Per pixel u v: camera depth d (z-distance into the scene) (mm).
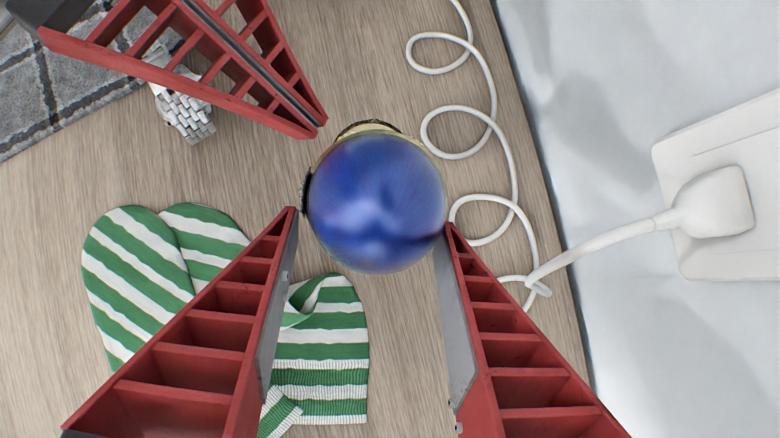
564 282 321
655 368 247
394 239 124
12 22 101
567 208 321
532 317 313
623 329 277
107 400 80
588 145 278
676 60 187
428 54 326
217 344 110
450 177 316
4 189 260
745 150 131
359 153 133
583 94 270
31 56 270
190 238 278
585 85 266
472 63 331
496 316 125
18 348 248
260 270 127
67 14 109
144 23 288
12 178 262
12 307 251
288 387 277
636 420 273
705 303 200
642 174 233
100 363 259
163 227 274
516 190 318
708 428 203
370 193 123
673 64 190
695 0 164
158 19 118
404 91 319
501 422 89
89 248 265
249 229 288
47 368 251
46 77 271
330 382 282
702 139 151
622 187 253
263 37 155
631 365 273
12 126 263
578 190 302
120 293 265
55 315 257
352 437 281
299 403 276
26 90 267
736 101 159
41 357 251
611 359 296
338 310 289
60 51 117
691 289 209
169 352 92
